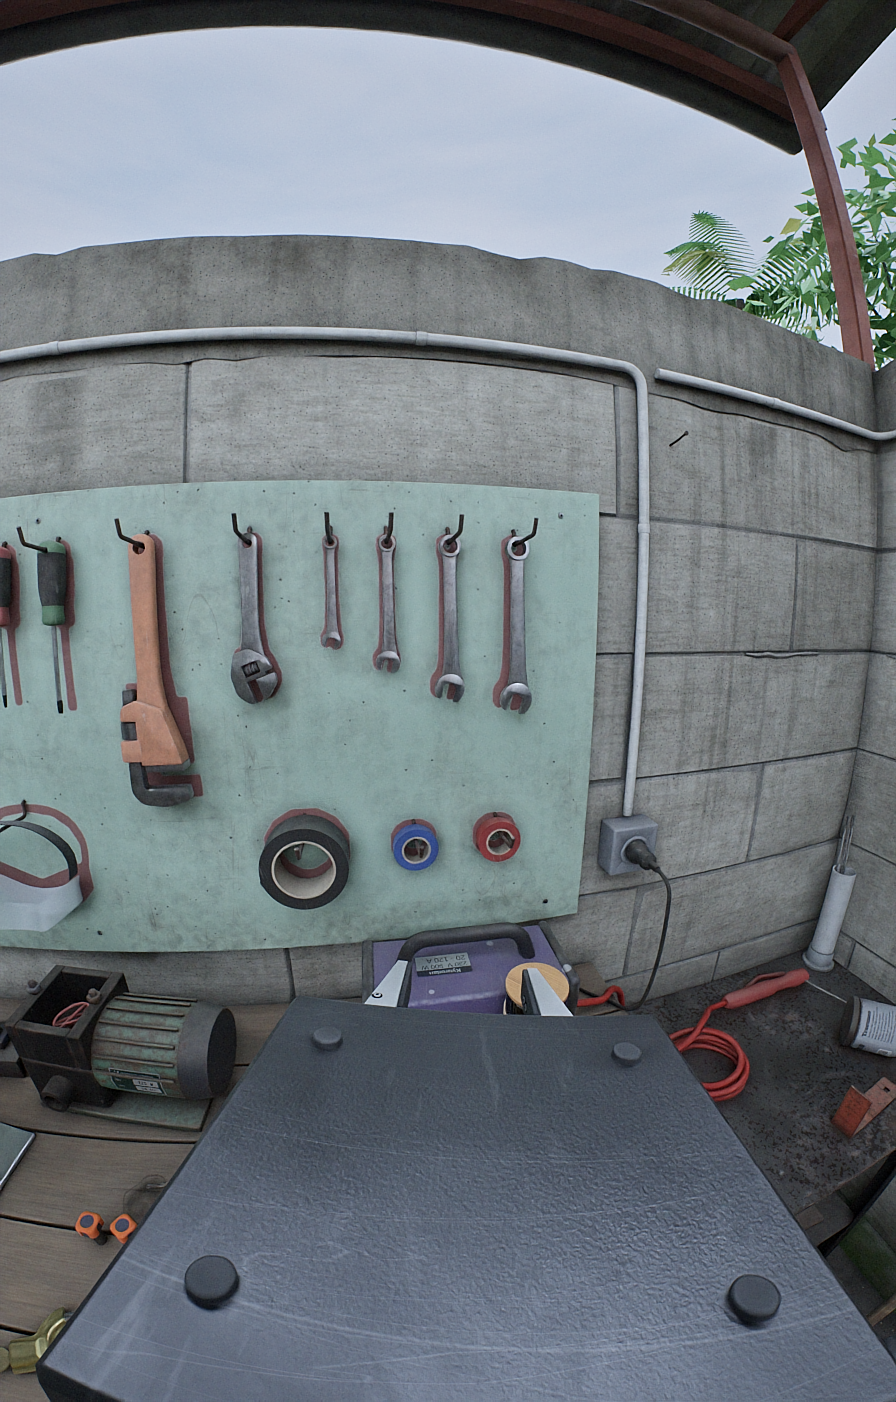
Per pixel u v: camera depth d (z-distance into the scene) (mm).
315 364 562
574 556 629
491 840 675
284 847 562
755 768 800
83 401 513
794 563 743
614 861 712
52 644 502
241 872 617
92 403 516
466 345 576
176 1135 447
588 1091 73
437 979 538
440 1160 57
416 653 612
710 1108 64
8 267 450
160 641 551
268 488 546
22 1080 470
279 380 558
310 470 585
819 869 885
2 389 486
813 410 703
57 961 622
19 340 477
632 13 689
